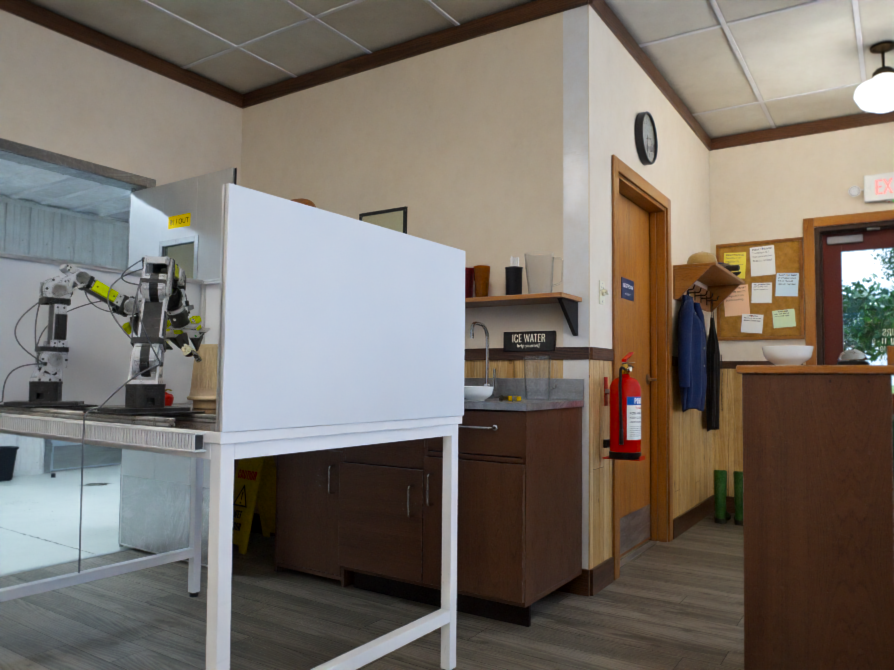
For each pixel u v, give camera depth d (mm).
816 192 5013
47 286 2216
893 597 1909
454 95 3737
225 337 1563
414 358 2148
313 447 1804
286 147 4435
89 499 5459
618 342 3527
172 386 3075
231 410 1572
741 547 4120
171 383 3071
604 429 3379
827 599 1998
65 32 3661
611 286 3504
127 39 3916
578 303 3283
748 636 2109
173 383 3080
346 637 2637
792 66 4162
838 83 4387
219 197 3608
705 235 5279
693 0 3454
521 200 3479
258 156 4578
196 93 4381
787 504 2070
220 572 1555
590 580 3180
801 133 5069
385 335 2033
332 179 4199
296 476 3466
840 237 4966
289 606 2985
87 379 2758
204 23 3735
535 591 2778
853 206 4878
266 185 4520
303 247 1769
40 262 2610
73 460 7119
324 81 4252
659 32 3783
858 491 1970
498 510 2764
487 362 3406
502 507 2755
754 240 5231
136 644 2532
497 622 2819
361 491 3155
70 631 2646
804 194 5056
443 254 2292
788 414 2081
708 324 5297
